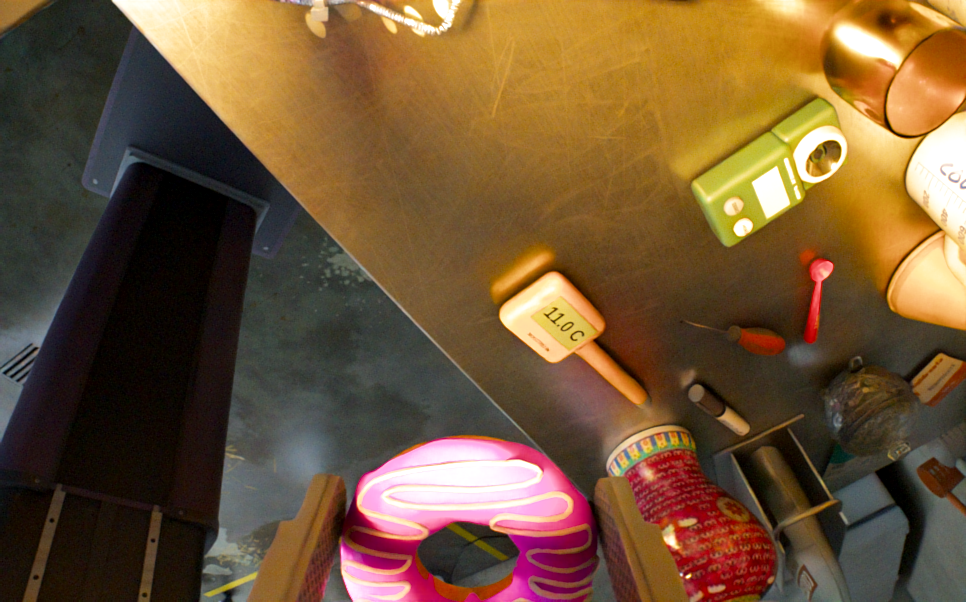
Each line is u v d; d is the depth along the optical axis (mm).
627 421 662
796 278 564
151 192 958
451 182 420
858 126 458
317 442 2019
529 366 566
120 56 1108
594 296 522
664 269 519
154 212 930
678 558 548
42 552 505
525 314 486
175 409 712
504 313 492
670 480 632
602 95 399
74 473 577
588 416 640
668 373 619
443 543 2679
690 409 675
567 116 405
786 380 682
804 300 590
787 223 513
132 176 960
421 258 458
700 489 609
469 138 401
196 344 802
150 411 688
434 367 1886
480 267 476
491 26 354
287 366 1758
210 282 901
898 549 1497
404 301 483
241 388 1780
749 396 686
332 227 424
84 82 1121
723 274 538
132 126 971
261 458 2020
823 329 631
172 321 804
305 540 192
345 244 436
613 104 405
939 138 465
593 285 514
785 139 427
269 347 1695
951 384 776
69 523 544
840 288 590
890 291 604
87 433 617
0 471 531
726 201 442
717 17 376
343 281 1596
